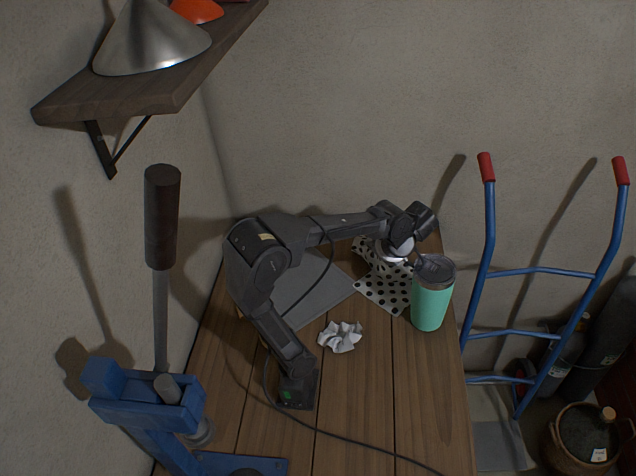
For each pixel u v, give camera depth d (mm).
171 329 863
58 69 505
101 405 427
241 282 568
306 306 1020
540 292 1403
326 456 752
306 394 814
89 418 577
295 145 1095
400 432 777
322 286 1065
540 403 1635
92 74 524
